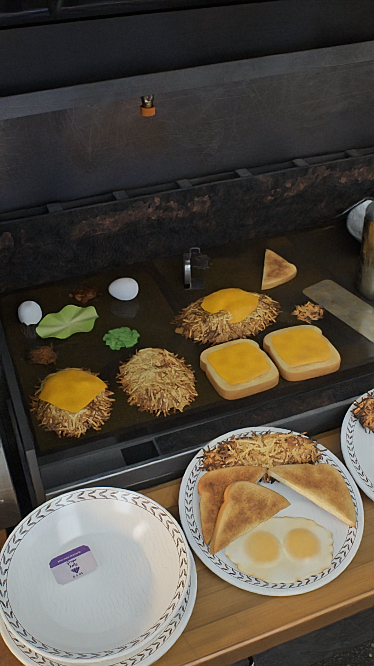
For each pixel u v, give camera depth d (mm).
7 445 1647
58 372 1074
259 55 849
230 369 1078
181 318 1205
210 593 838
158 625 749
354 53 847
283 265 1335
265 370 1076
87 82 790
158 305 1258
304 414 1023
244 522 871
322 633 1385
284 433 961
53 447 982
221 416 1062
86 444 987
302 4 820
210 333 1165
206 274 1338
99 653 728
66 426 1000
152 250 1367
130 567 841
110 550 861
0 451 827
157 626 748
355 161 1426
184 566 808
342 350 1148
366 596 834
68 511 886
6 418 1594
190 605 801
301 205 1439
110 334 1179
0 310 1252
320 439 1041
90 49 763
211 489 903
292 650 1380
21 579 815
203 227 1380
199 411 1037
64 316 1227
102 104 1231
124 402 1054
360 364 1119
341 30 866
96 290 1294
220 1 776
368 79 1408
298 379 1083
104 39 761
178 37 792
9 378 924
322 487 909
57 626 777
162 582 814
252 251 1406
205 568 866
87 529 883
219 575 836
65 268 1317
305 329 1161
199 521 890
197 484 928
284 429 991
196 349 1155
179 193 1313
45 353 1136
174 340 1175
